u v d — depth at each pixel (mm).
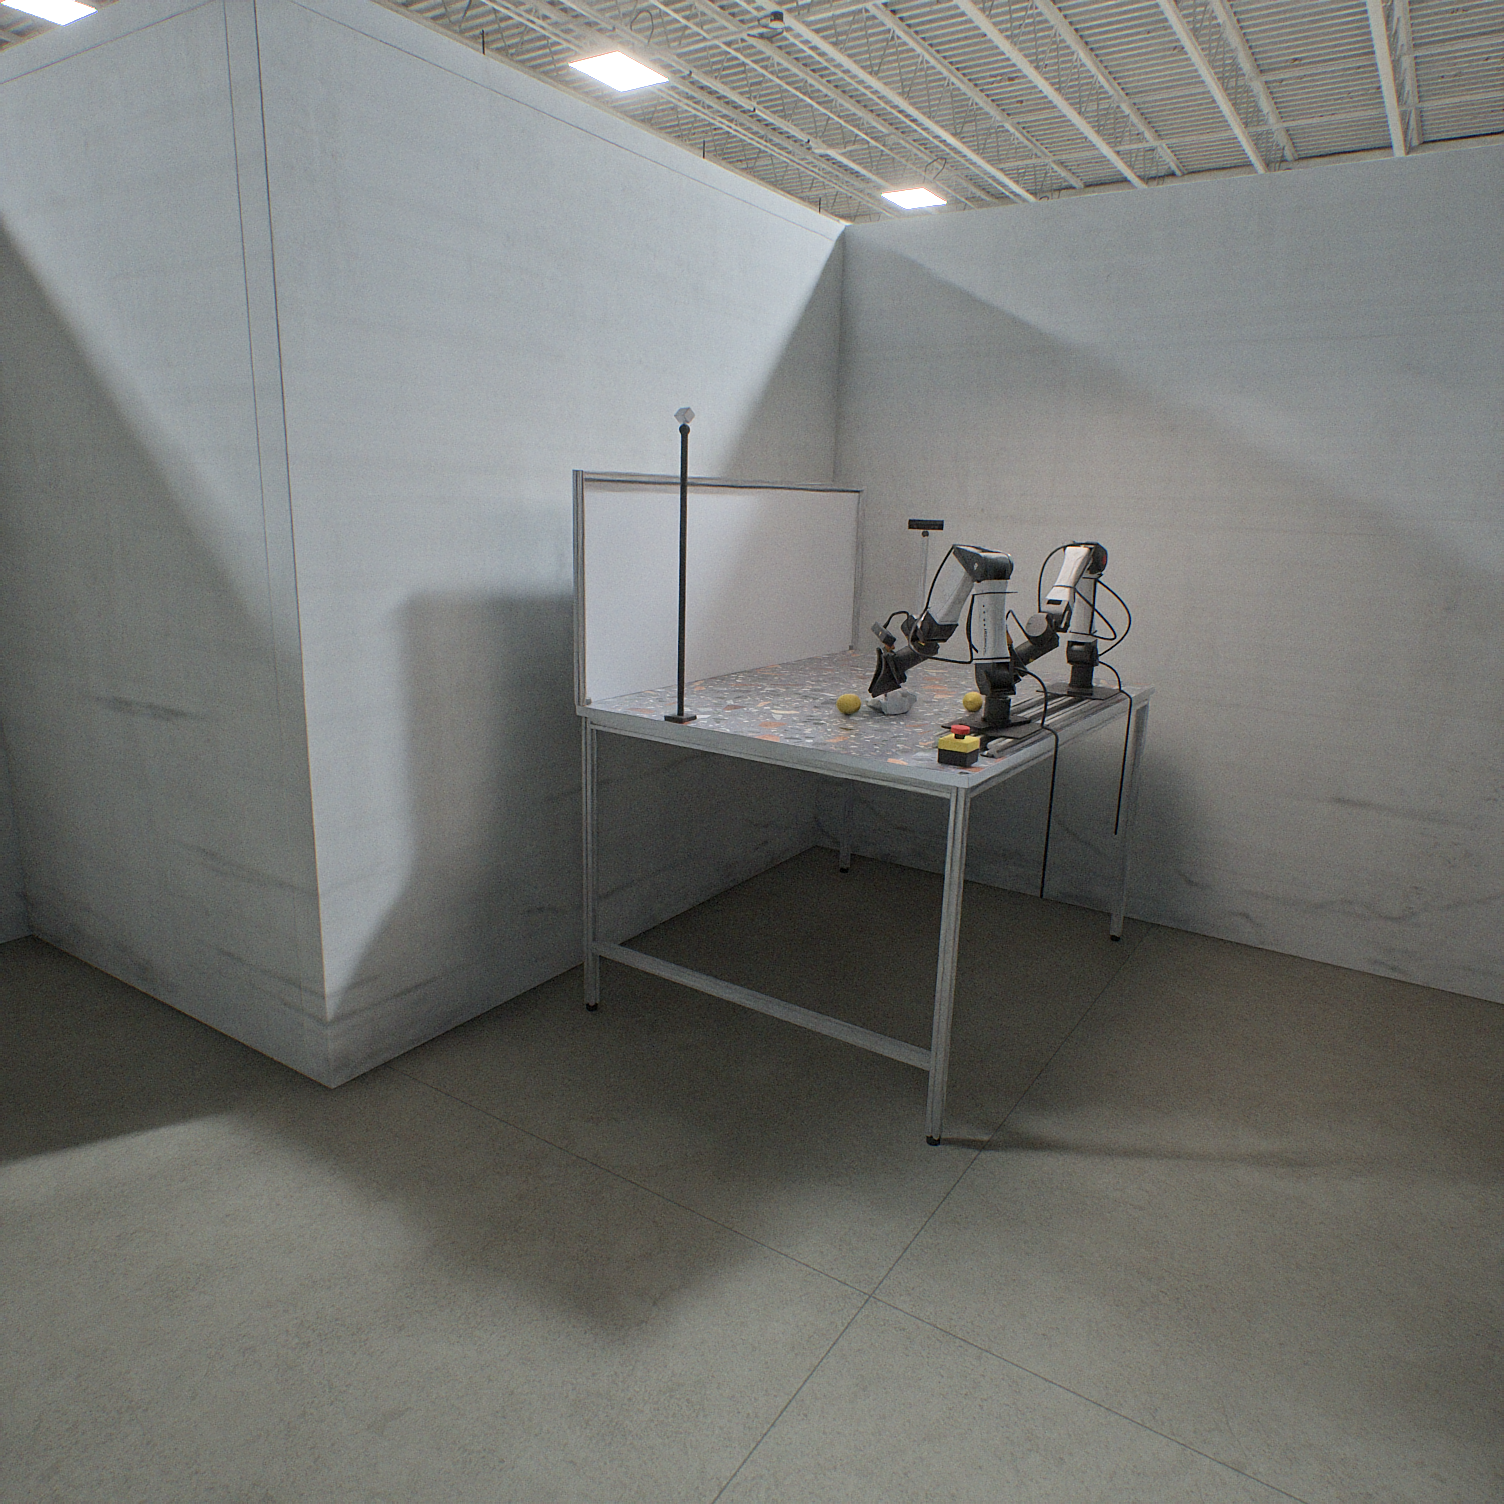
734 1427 1683
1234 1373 1818
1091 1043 2922
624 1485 1579
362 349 2343
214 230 2229
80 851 3104
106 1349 1795
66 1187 2200
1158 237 3375
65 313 2613
